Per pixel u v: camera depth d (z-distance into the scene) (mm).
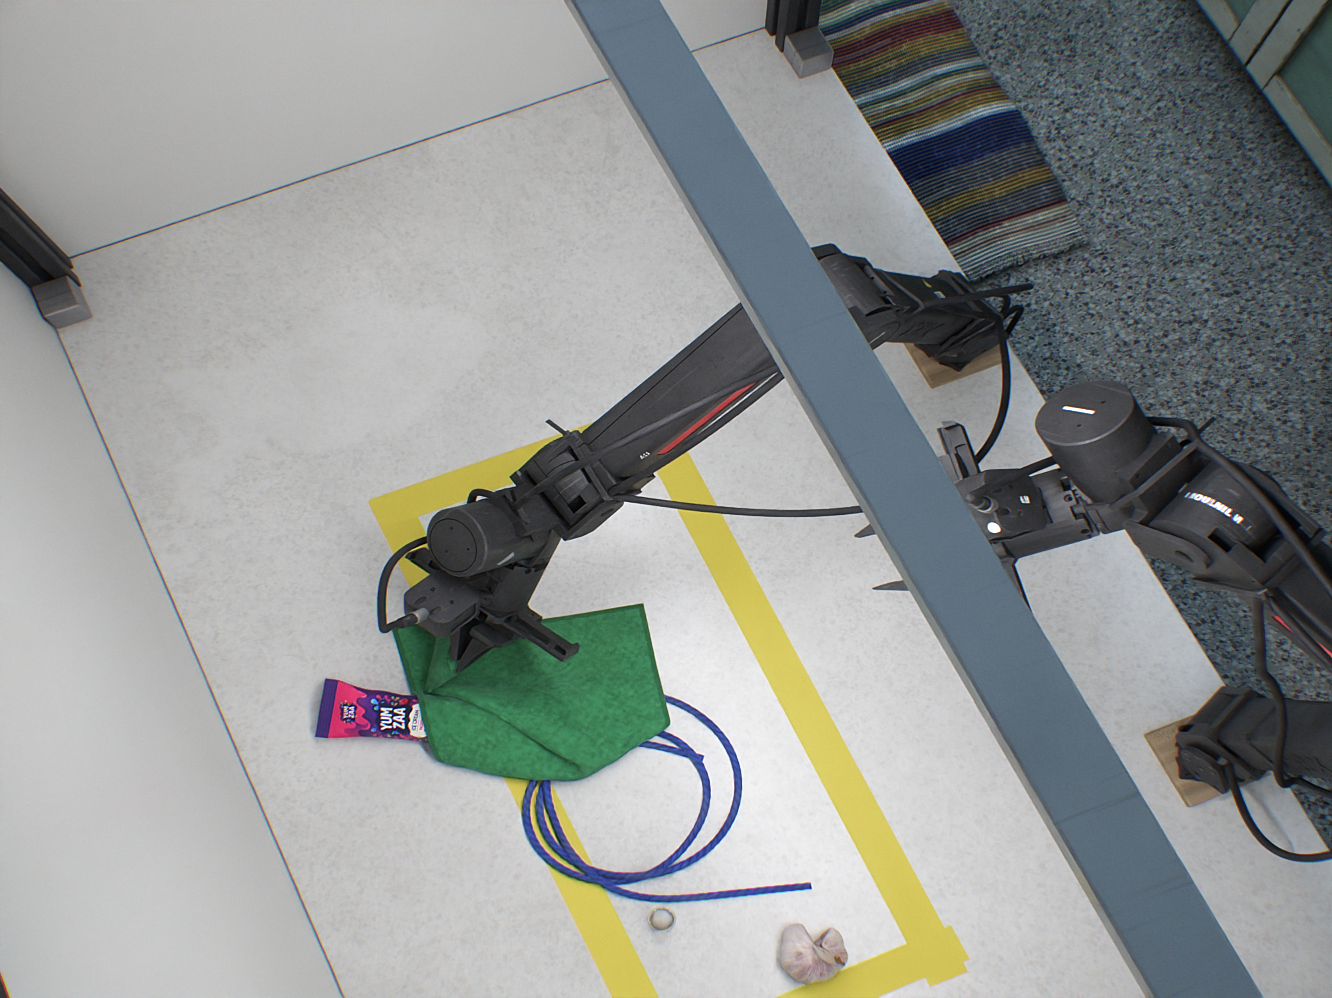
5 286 1399
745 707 1400
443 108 1537
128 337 1512
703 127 683
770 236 666
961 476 1033
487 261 1538
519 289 1528
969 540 624
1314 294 2331
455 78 1493
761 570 1439
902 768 1383
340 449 1476
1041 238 2350
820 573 1439
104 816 963
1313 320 2317
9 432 1179
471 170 1570
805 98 1596
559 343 1510
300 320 1518
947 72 2443
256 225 1550
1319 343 2306
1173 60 2458
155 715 1188
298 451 1475
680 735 1392
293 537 1449
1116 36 2472
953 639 611
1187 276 2340
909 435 638
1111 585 1435
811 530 1452
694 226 1550
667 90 689
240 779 1350
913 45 2460
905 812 1371
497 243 1544
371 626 1423
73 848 886
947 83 2437
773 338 651
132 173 1439
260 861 1278
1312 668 2152
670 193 1562
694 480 1467
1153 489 956
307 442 1478
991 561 621
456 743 1361
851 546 1447
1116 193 2383
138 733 1121
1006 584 618
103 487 1388
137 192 1473
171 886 1023
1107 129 2418
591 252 1541
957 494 630
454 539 1195
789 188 1564
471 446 1477
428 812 1370
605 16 701
